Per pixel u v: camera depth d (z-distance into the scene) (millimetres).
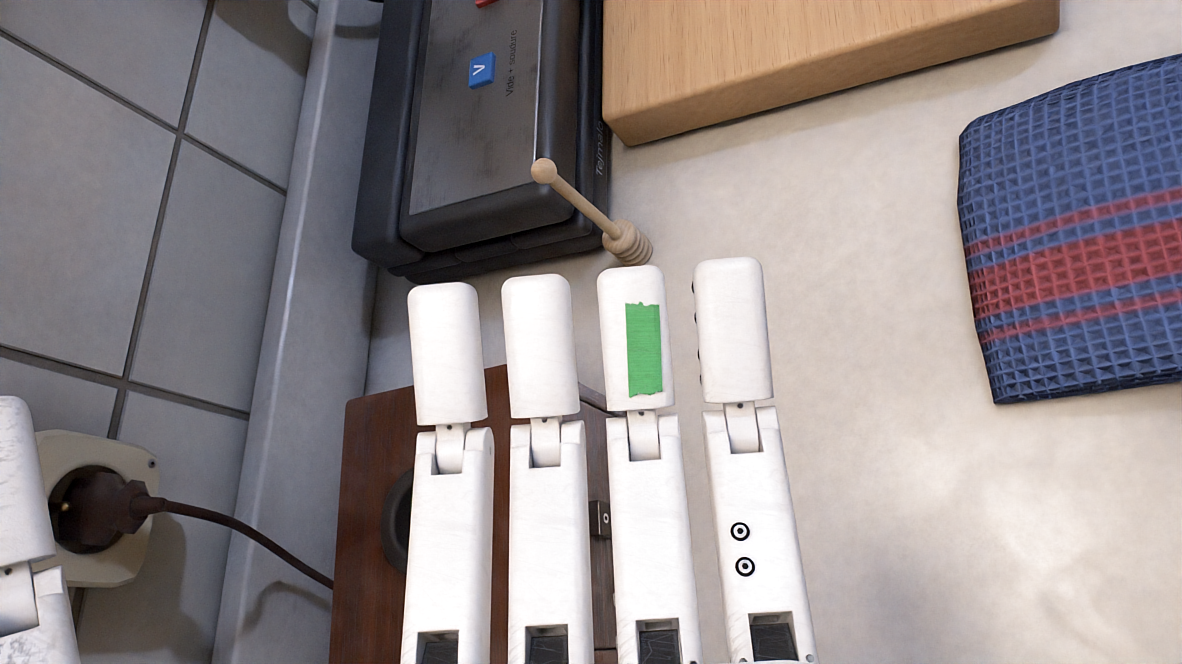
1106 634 310
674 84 447
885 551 358
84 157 416
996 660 325
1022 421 348
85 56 424
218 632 436
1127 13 380
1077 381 328
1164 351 312
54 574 135
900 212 404
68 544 354
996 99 398
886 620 349
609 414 414
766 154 451
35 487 137
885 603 351
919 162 407
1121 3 382
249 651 433
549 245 477
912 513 358
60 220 400
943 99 411
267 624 446
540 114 442
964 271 379
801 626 141
